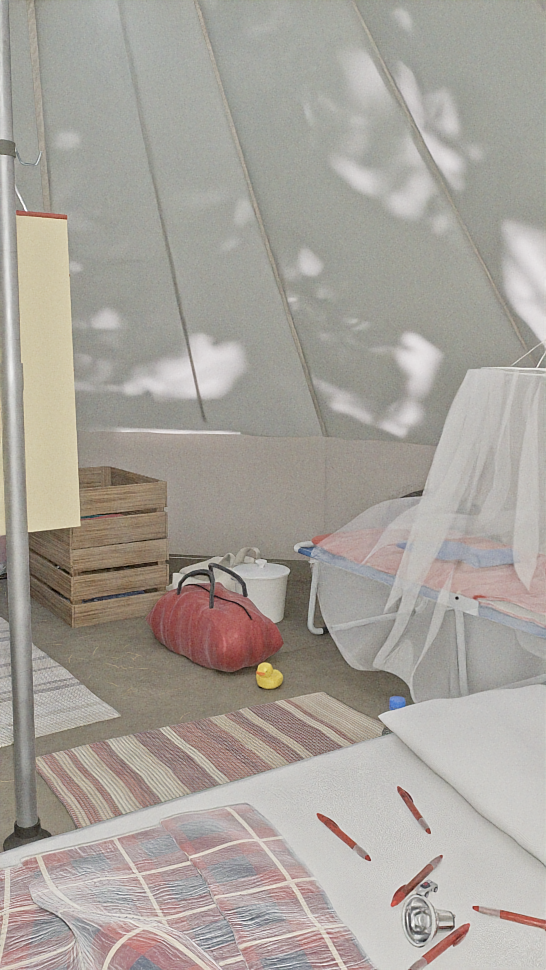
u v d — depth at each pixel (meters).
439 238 2.316
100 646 2.681
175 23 2.100
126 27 2.116
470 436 2.163
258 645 2.456
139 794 1.778
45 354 1.526
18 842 1.572
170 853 1.221
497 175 1.995
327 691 2.343
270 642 2.488
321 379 3.069
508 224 2.113
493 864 1.216
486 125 1.890
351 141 2.157
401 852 1.243
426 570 2.196
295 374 3.096
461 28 1.731
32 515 1.543
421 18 1.780
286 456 3.411
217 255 2.666
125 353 3.103
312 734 2.063
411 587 2.180
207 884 1.151
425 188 2.207
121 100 2.273
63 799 1.754
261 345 2.981
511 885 1.168
